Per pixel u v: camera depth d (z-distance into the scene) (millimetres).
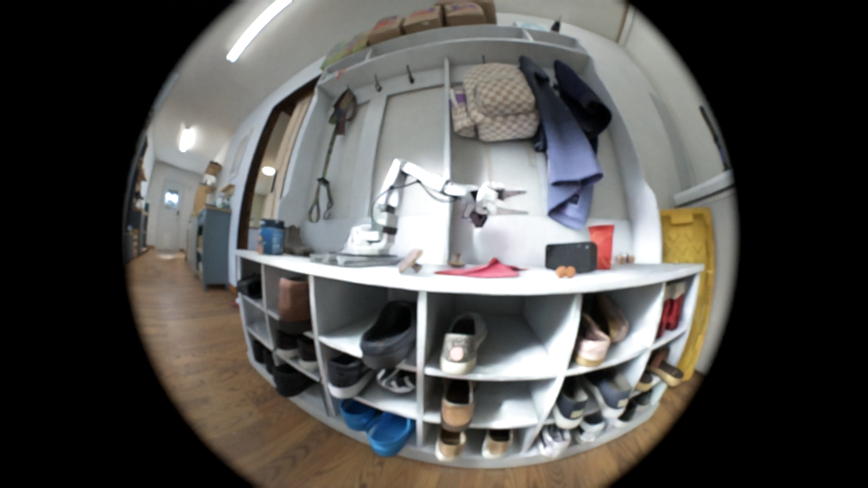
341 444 247
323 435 258
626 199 478
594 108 377
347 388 285
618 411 112
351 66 740
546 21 598
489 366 274
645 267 265
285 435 192
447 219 579
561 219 532
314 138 833
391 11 760
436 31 578
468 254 617
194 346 253
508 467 178
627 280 186
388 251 497
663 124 362
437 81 713
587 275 262
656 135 402
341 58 717
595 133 451
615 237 478
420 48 591
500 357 302
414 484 149
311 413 323
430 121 728
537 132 579
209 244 974
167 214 1429
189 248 1238
